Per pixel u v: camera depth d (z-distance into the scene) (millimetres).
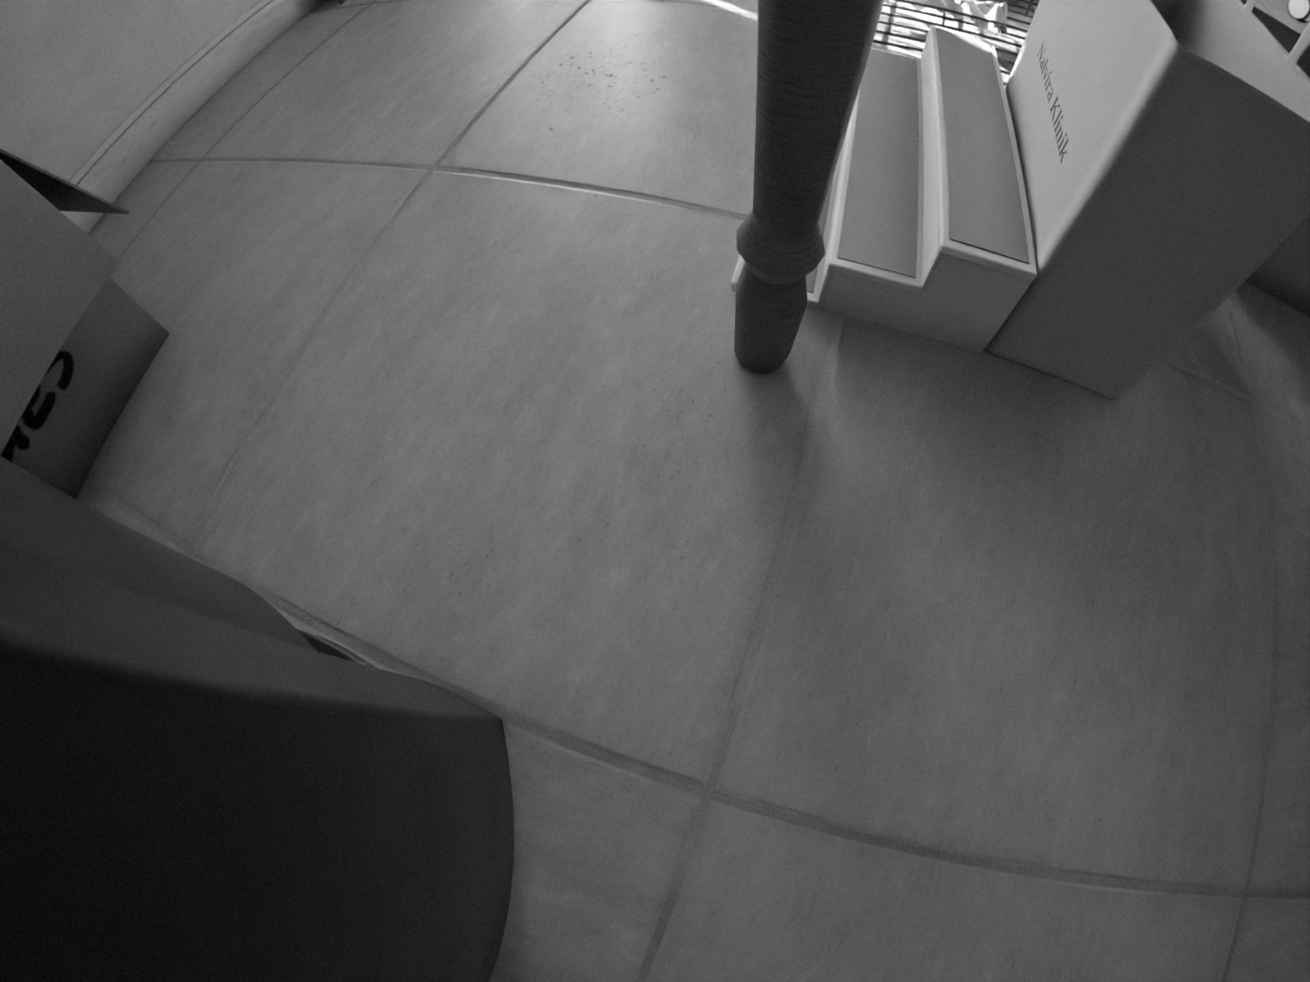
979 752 324
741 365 441
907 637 357
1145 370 372
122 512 417
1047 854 293
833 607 367
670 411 428
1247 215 228
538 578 383
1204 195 236
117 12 489
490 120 589
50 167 506
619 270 484
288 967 96
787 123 234
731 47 635
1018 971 264
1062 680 337
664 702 349
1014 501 389
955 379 430
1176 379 425
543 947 291
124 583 127
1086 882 281
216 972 74
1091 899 276
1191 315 309
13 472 114
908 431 414
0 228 264
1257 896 250
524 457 418
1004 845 299
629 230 503
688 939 291
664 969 284
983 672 344
